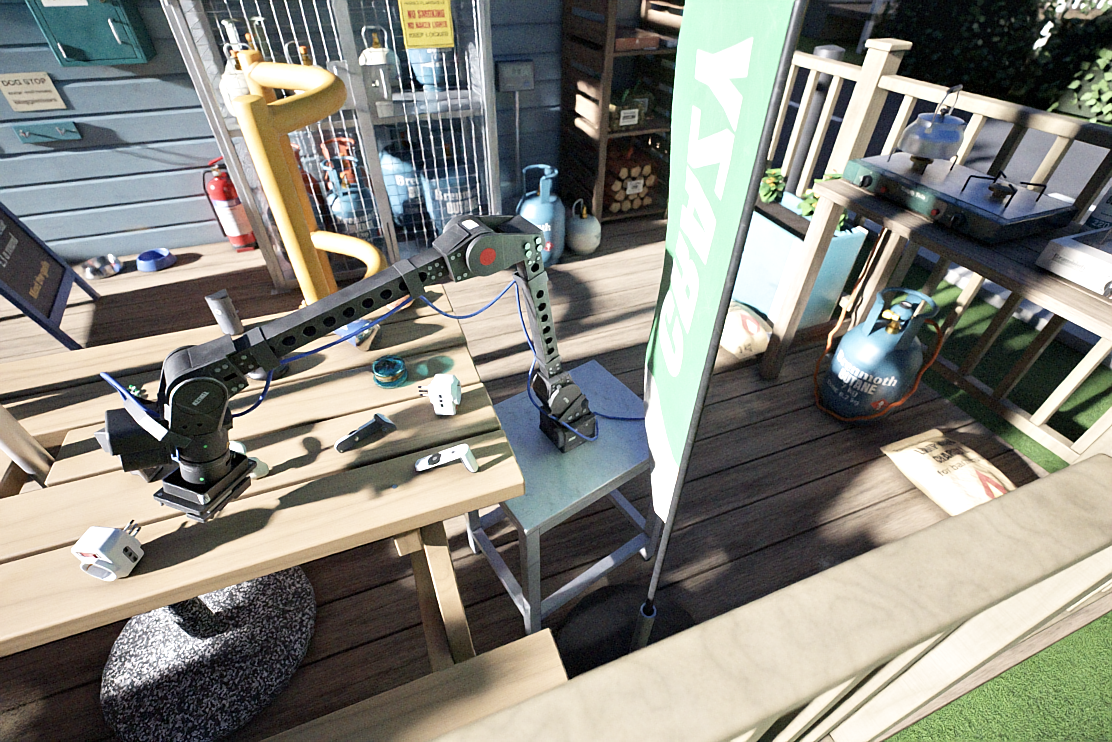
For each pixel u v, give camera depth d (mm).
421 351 1078
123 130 2536
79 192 2623
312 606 1356
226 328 1094
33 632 644
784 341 1981
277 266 2476
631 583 1447
